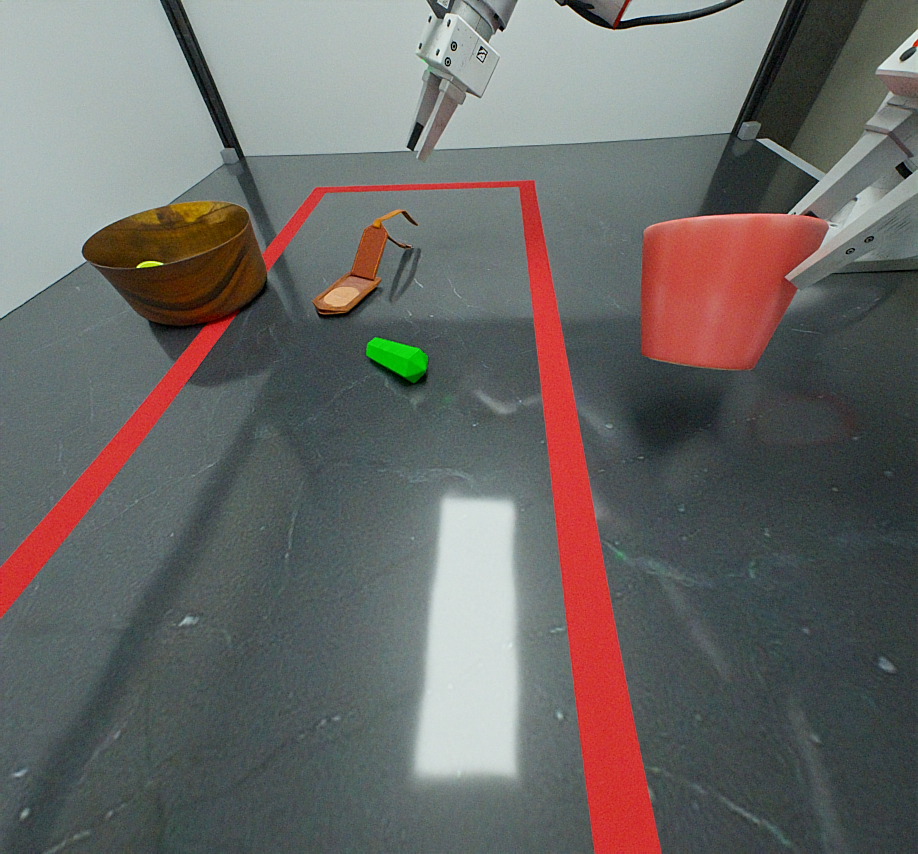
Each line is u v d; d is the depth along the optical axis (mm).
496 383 439
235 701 257
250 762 238
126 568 321
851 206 525
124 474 384
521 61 892
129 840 221
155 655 278
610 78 903
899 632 264
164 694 263
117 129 754
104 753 246
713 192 745
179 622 291
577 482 350
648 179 809
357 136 1020
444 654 267
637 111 942
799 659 256
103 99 730
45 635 293
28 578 321
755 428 378
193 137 935
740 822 212
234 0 865
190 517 348
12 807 234
